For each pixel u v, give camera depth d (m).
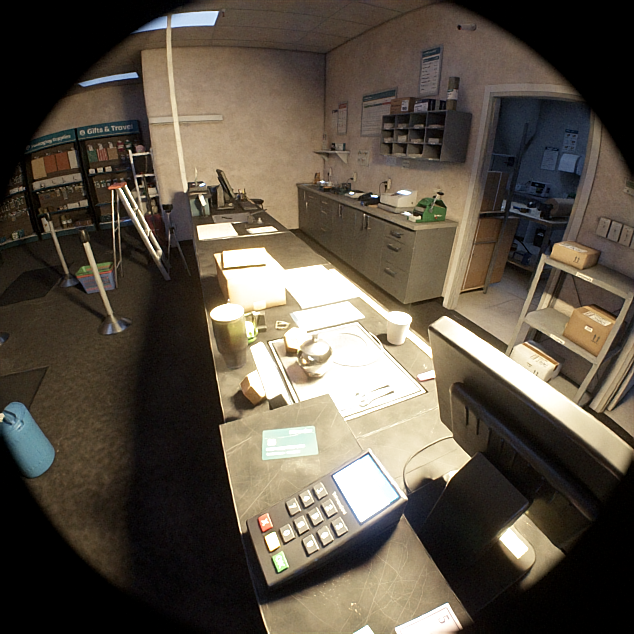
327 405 0.530
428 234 2.741
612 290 1.418
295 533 0.314
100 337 2.638
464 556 0.375
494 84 2.098
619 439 0.229
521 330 2.830
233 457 0.437
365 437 0.686
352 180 4.433
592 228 1.735
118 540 1.202
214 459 1.632
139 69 4.435
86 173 5.562
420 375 0.854
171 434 1.764
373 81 3.491
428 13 2.402
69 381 2.113
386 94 3.328
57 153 5.376
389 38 3.015
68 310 3.073
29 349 2.432
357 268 3.834
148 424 1.819
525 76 1.836
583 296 1.884
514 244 4.340
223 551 1.220
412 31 2.680
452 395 0.405
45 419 1.774
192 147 4.362
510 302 3.348
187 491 1.458
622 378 1.709
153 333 2.715
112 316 2.732
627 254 1.552
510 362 0.334
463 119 2.374
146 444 1.690
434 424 0.718
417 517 0.506
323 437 0.472
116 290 3.513
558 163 5.015
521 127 4.937
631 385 1.991
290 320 1.134
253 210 2.951
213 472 1.563
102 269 3.353
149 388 2.098
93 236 5.768
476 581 0.405
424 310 3.154
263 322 1.058
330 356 0.827
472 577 0.411
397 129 2.948
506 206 3.008
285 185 5.216
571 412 0.268
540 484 0.297
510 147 5.342
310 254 1.801
